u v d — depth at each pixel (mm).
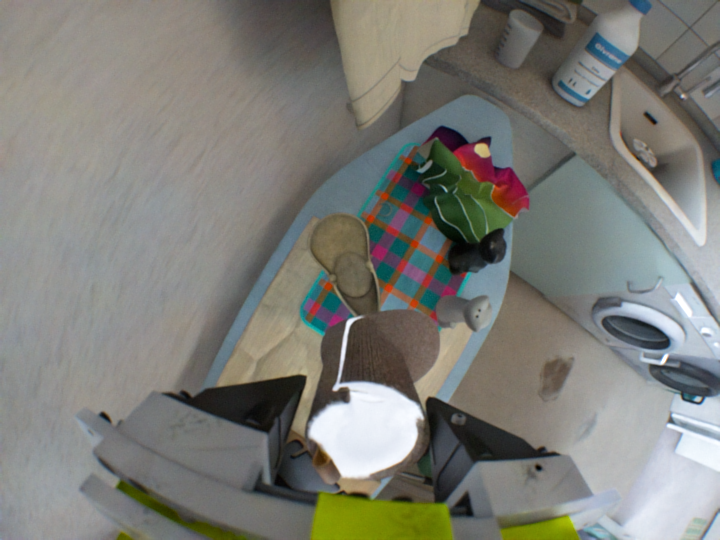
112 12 60
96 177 115
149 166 154
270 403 90
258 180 305
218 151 216
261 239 397
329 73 286
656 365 802
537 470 59
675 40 254
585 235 585
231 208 287
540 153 488
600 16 196
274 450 81
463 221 360
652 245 413
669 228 338
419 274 359
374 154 386
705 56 199
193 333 338
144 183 158
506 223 332
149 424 54
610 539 598
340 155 485
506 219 330
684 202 395
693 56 244
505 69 383
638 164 348
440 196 368
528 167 554
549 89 377
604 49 227
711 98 278
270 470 74
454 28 210
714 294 313
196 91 152
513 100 381
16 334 85
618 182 360
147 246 193
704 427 735
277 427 83
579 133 364
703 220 329
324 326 355
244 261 383
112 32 68
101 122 98
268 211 371
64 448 138
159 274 224
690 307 435
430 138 386
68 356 137
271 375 352
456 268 337
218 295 359
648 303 601
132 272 187
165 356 290
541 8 343
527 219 718
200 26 113
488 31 399
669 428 1040
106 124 102
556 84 361
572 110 371
